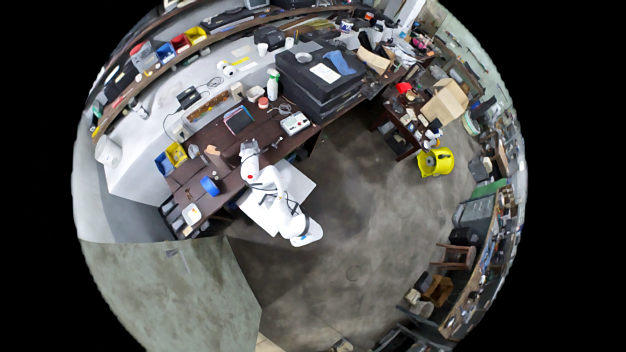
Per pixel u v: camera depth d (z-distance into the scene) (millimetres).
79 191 305
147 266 429
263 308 1474
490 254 1011
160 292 421
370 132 2122
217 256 1167
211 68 929
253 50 1006
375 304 1589
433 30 3525
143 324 225
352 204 1853
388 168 2022
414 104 1675
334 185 1883
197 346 389
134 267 355
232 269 1332
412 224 1879
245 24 835
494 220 1126
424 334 1235
